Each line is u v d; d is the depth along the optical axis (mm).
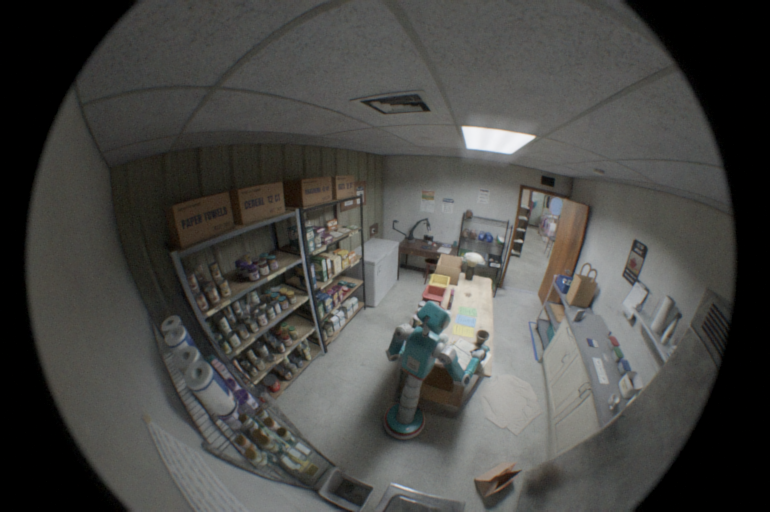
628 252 1031
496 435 1265
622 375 667
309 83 537
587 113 357
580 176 1880
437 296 2067
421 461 1159
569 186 2432
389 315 3092
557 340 1665
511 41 210
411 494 511
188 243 857
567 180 2414
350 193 2406
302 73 450
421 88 617
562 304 2283
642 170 461
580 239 2031
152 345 508
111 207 424
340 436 1393
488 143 1583
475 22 187
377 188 3877
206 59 201
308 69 431
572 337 1368
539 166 2260
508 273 4314
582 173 1590
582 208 1972
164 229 901
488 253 3583
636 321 765
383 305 3328
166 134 501
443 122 1109
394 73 502
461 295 2079
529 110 582
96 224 203
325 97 702
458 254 3516
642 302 733
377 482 988
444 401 1527
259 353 1652
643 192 727
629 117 192
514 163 2669
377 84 597
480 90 540
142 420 106
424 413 1626
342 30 258
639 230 849
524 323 2715
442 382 1766
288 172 1921
